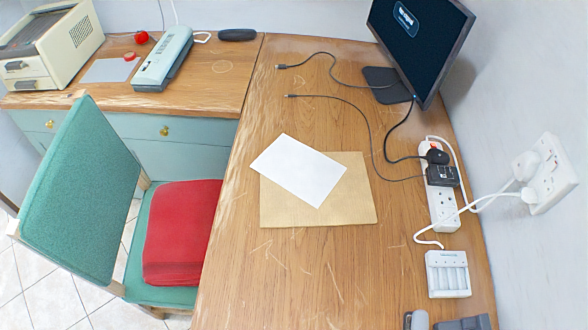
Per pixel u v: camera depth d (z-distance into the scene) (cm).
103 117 76.4
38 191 51.8
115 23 118.7
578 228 39.0
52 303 115.6
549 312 41.9
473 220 70.7
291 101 93.8
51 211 54.3
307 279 61.5
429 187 73.4
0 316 105.6
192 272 77.6
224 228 67.7
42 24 93.9
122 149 84.9
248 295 59.0
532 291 48.1
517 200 57.8
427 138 85.0
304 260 64.0
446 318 56.3
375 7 96.9
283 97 94.8
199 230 83.1
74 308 116.1
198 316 55.7
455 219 66.7
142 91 94.1
